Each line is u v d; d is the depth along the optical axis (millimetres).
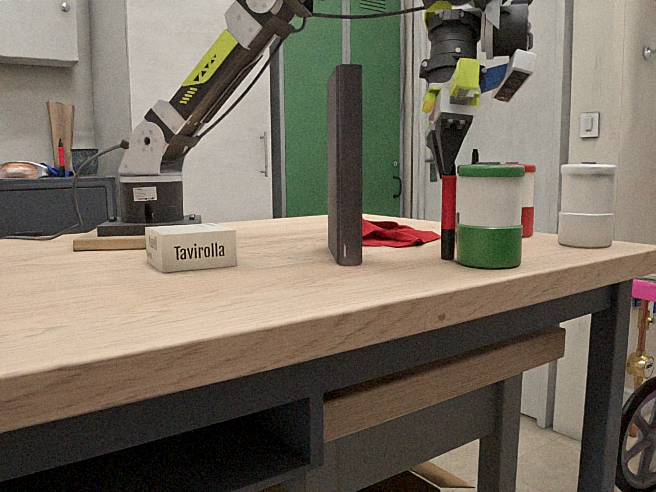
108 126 2122
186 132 852
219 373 400
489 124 2320
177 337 390
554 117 2039
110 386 356
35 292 531
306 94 2322
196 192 2067
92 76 2248
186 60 1987
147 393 371
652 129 2065
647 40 1979
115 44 1971
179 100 808
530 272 607
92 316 445
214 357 396
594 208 761
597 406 817
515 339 770
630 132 1973
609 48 1860
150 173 841
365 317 472
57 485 471
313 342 445
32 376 329
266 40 806
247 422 592
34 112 2155
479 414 831
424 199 2655
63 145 2094
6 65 2079
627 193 2006
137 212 841
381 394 619
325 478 657
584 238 768
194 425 438
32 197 1819
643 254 744
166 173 855
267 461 513
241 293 522
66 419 381
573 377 2086
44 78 2161
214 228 667
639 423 1662
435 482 891
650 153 2075
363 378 533
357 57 2448
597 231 764
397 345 554
